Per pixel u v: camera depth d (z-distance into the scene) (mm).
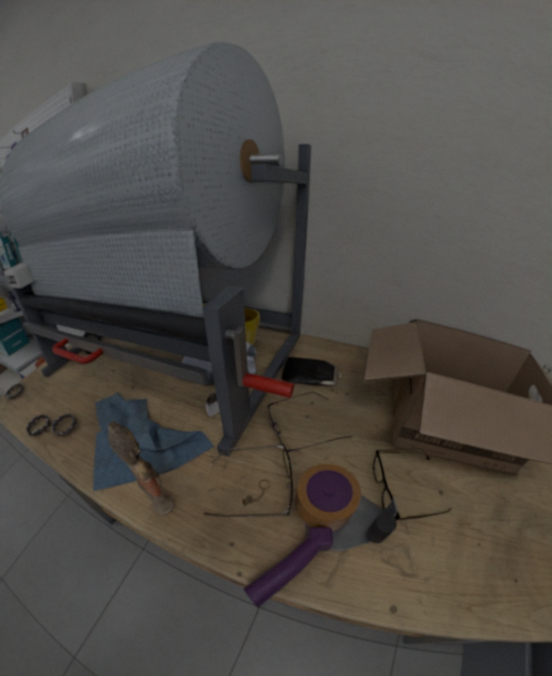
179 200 301
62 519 1114
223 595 936
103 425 566
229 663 719
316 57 393
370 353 535
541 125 301
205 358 481
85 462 485
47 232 422
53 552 969
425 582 322
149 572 983
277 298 851
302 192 585
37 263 497
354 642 776
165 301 426
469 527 382
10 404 603
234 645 776
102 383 685
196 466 498
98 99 255
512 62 242
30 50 428
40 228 415
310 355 794
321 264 734
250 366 744
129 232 366
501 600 273
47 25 358
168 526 401
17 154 339
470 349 552
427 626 269
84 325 572
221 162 337
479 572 317
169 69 214
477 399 374
